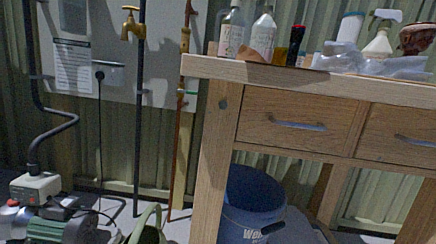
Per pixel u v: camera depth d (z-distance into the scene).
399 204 1.059
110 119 1.041
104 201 1.067
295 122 0.345
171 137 1.045
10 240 0.728
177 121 0.838
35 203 0.647
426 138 0.368
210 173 0.407
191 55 0.301
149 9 0.809
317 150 0.388
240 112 0.378
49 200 0.697
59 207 0.672
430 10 0.823
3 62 0.990
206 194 0.421
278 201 0.622
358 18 0.640
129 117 1.005
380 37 0.646
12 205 0.693
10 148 1.095
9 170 1.101
